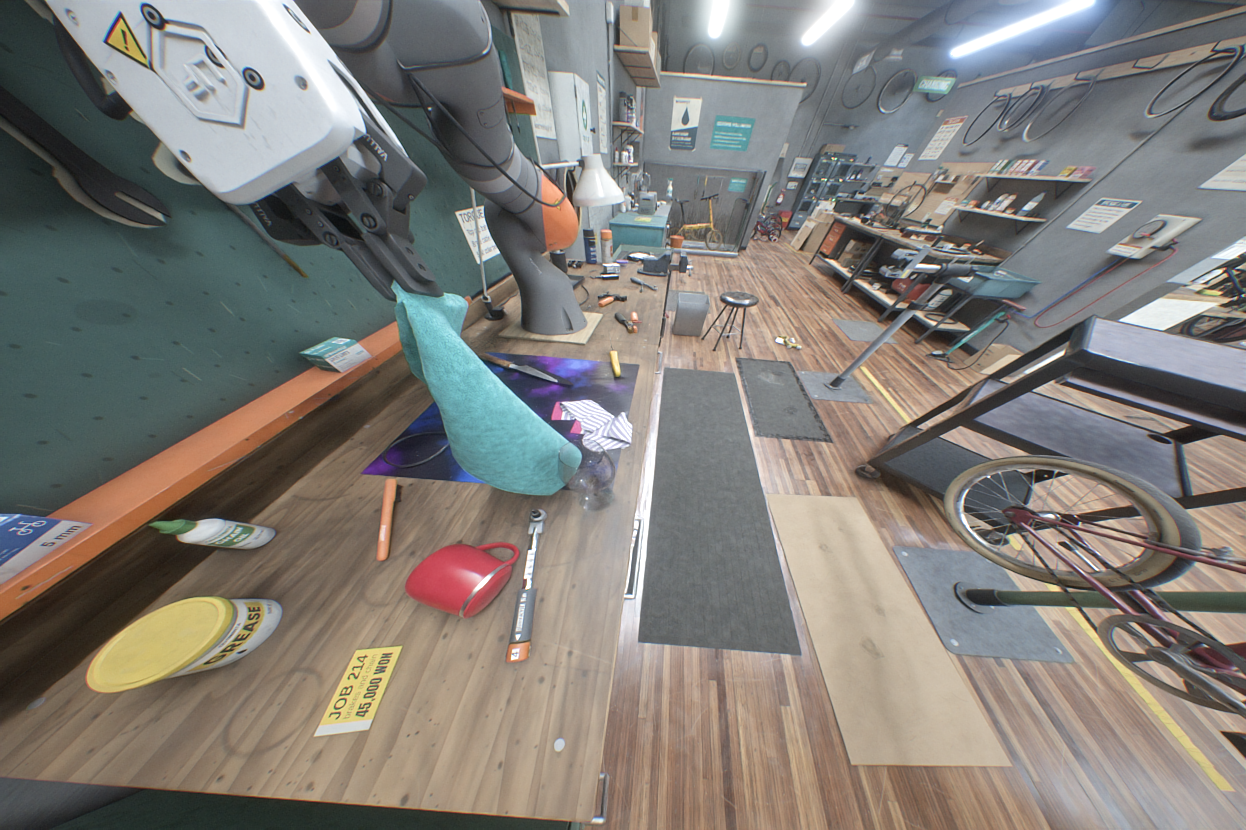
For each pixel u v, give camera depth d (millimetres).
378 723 313
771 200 7851
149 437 386
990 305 2798
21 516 284
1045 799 820
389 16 267
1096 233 2165
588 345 953
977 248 2972
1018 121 2784
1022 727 927
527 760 300
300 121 131
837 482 1614
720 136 4446
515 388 758
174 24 116
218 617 318
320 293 555
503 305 1149
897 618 1131
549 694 338
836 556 1299
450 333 211
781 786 808
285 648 353
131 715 306
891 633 1092
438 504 505
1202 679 533
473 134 452
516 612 376
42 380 313
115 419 360
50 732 295
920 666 1024
